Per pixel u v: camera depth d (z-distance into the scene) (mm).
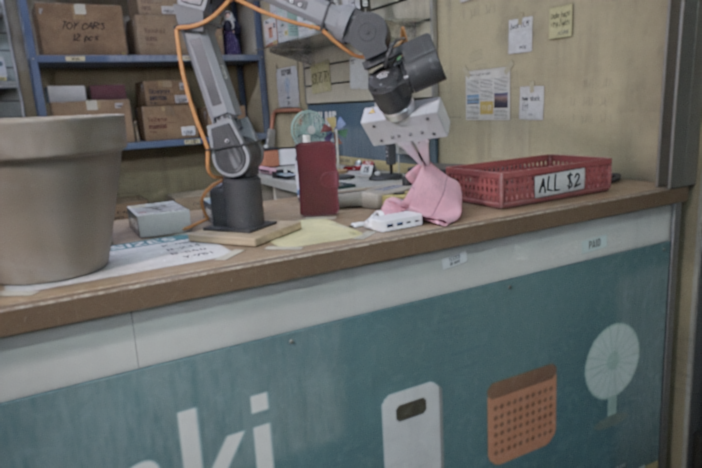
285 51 2737
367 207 1230
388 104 937
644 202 1234
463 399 1105
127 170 3511
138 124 3370
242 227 1000
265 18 3266
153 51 3135
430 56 897
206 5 922
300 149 1149
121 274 829
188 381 846
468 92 1897
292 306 911
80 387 778
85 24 2969
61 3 3219
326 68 2678
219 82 961
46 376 762
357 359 977
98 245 835
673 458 1458
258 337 892
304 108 3002
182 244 993
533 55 1644
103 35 3015
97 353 786
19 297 752
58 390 766
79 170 772
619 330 1288
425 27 2010
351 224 1060
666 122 1264
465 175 1217
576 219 1148
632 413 1358
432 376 1060
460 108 1945
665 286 1338
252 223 1003
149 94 3203
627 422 1355
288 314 910
